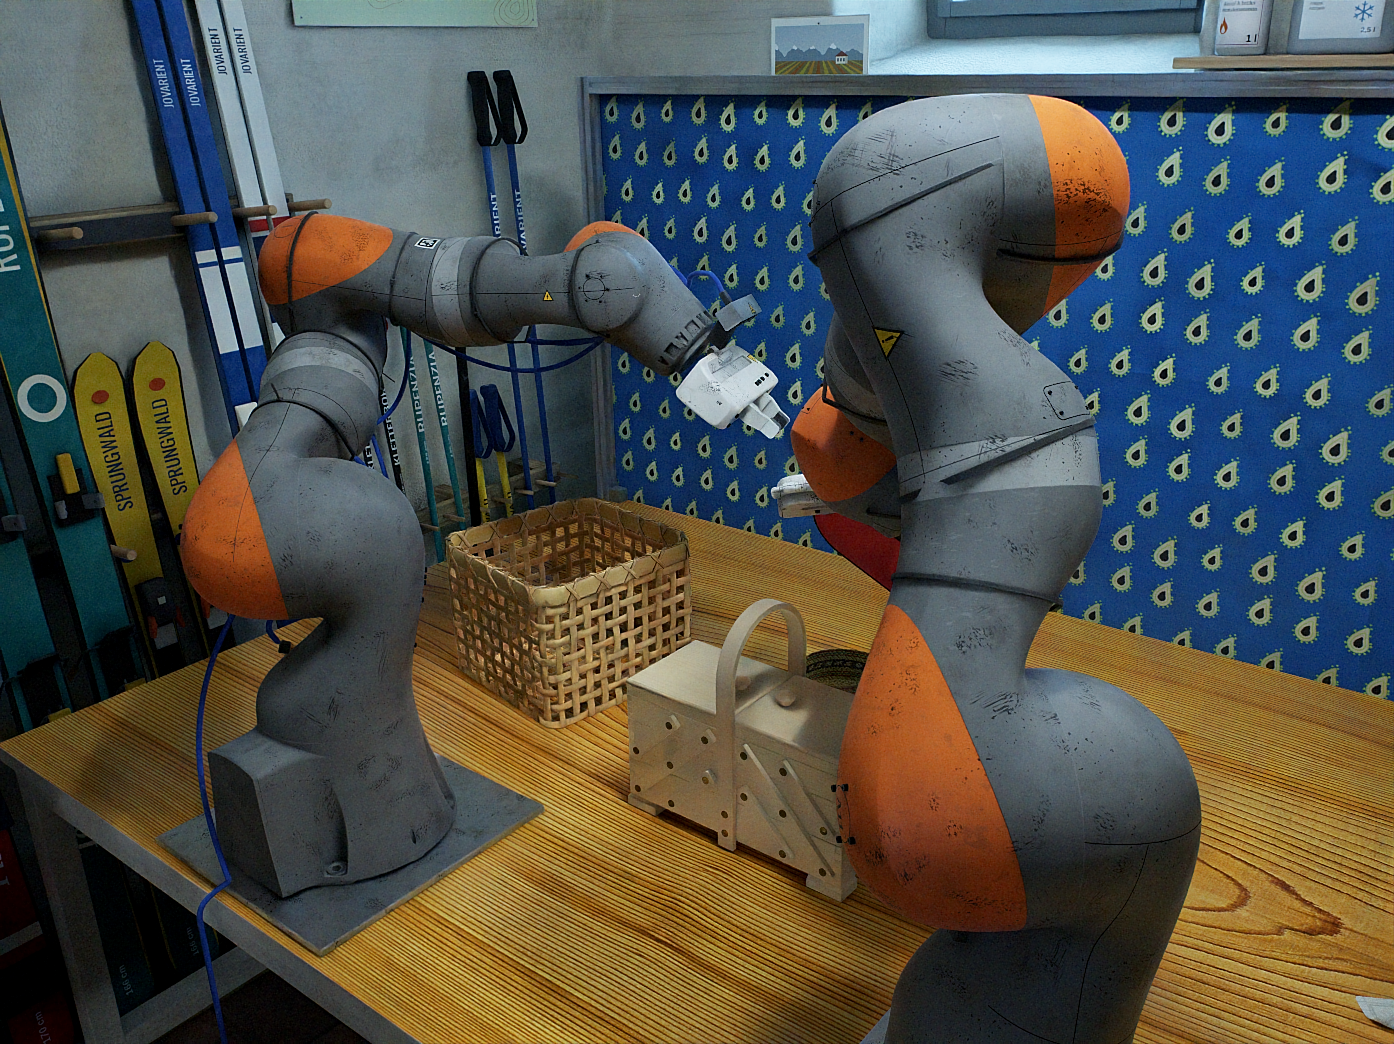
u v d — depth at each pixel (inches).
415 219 101.55
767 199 81.01
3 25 74.54
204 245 83.31
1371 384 61.75
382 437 103.58
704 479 91.93
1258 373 64.98
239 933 52.53
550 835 55.76
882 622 32.83
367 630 50.37
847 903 50.92
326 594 49.09
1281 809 56.60
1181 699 66.28
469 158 104.46
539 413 111.30
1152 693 66.95
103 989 69.98
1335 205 60.38
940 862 29.71
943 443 31.36
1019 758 29.53
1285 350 63.81
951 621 30.50
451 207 104.02
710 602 79.14
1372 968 46.78
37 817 64.77
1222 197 63.51
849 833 31.37
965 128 31.45
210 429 91.18
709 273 56.22
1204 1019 44.49
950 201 31.24
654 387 92.32
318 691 50.81
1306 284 62.25
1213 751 61.35
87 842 80.91
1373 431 62.34
